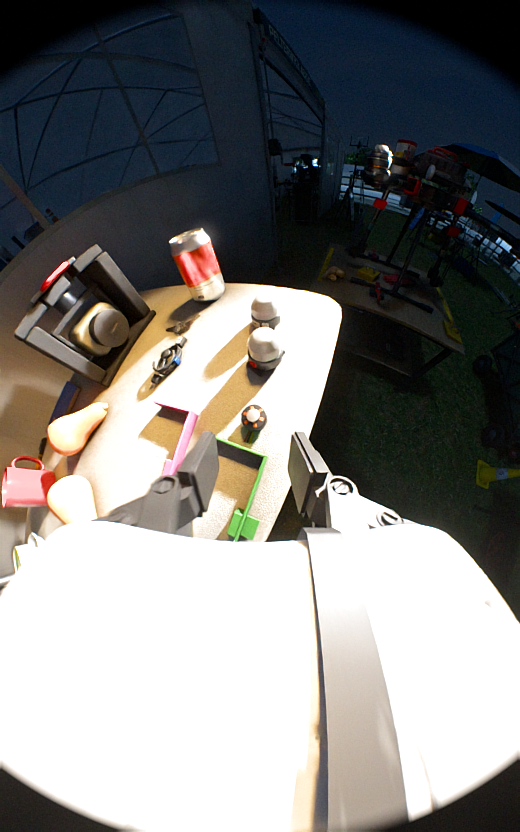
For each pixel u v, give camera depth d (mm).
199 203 409
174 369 206
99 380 210
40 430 292
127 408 202
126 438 186
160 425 182
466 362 785
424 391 808
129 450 180
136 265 388
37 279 151
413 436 748
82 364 173
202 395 184
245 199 578
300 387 168
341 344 817
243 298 232
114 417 202
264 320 181
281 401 167
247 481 148
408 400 815
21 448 234
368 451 782
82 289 278
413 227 1294
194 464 63
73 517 119
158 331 244
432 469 664
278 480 144
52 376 297
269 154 384
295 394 167
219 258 726
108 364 230
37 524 172
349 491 51
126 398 208
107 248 269
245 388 178
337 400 898
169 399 191
